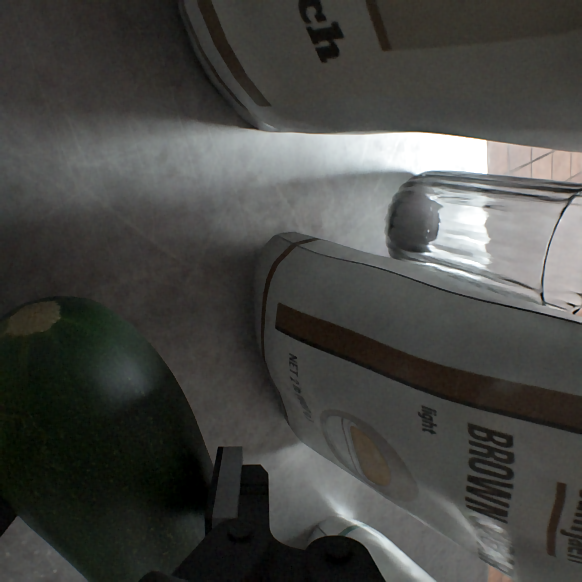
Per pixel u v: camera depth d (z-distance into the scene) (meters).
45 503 0.108
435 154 0.303
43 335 0.105
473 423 0.163
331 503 0.338
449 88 0.124
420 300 0.177
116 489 0.111
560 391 0.138
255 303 0.252
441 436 0.176
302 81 0.160
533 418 0.146
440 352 0.165
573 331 0.136
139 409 0.113
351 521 0.340
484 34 0.107
